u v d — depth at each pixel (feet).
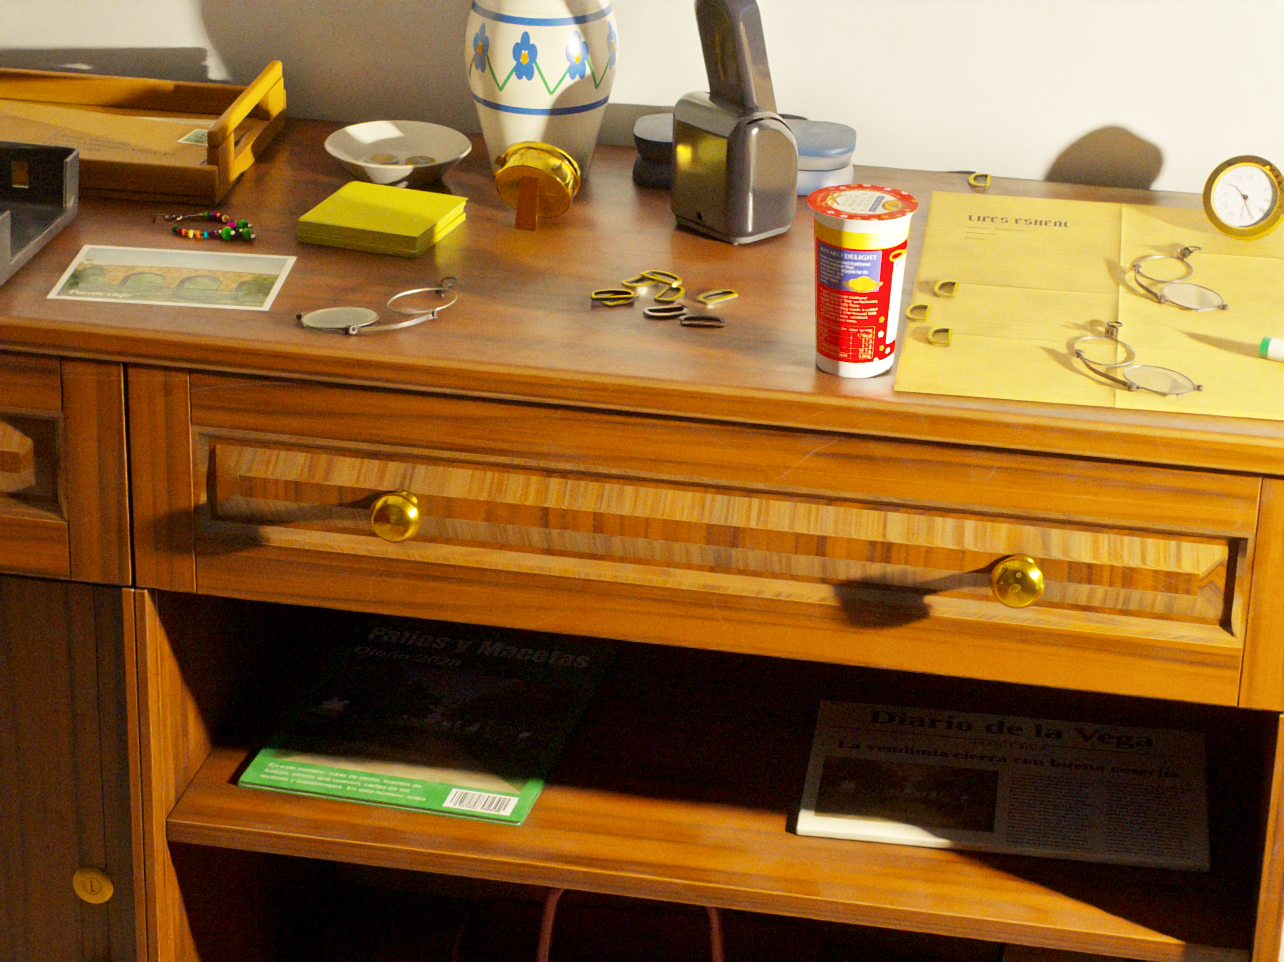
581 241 7.631
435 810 7.689
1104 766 7.945
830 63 8.136
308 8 8.337
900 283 6.864
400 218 7.587
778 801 7.791
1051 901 7.407
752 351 7.023
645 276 7.391
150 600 7.368
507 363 6.925
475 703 8.170
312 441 7.114
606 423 6.961
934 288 7.340
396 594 7.216
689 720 8.152
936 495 6.883
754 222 7.595
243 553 7.248
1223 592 6.872
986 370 6.920
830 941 9.072
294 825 7.628
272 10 8.357
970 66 8.072
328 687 8.228
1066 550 6.888
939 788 7.823
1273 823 7.030
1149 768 7.942
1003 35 8.027
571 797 7.782
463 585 7.176
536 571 7.131
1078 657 6.966
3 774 7.673
